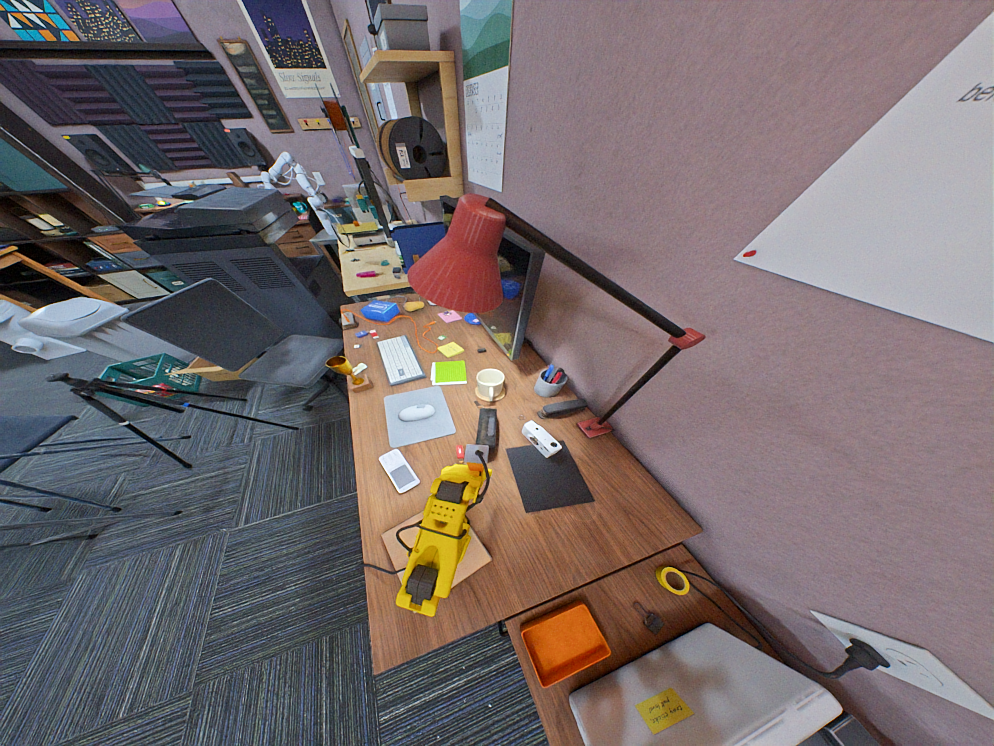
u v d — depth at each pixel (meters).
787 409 0.298
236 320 1.157
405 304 1.027
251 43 1.701
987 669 0.238
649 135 0.315
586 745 0.349
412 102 0.949
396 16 0.563
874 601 0.295
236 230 1.077
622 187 0.372
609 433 0.632
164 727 0.732
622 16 0.292
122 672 0.810
